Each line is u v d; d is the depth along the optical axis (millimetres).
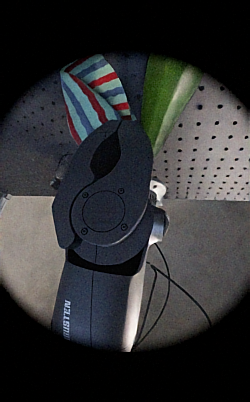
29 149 283
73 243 77
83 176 92
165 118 133
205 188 310
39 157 307
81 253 85
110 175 91
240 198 317
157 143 173
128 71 129
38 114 195
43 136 247
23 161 334
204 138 191
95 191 87
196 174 271
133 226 77
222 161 224
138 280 87
